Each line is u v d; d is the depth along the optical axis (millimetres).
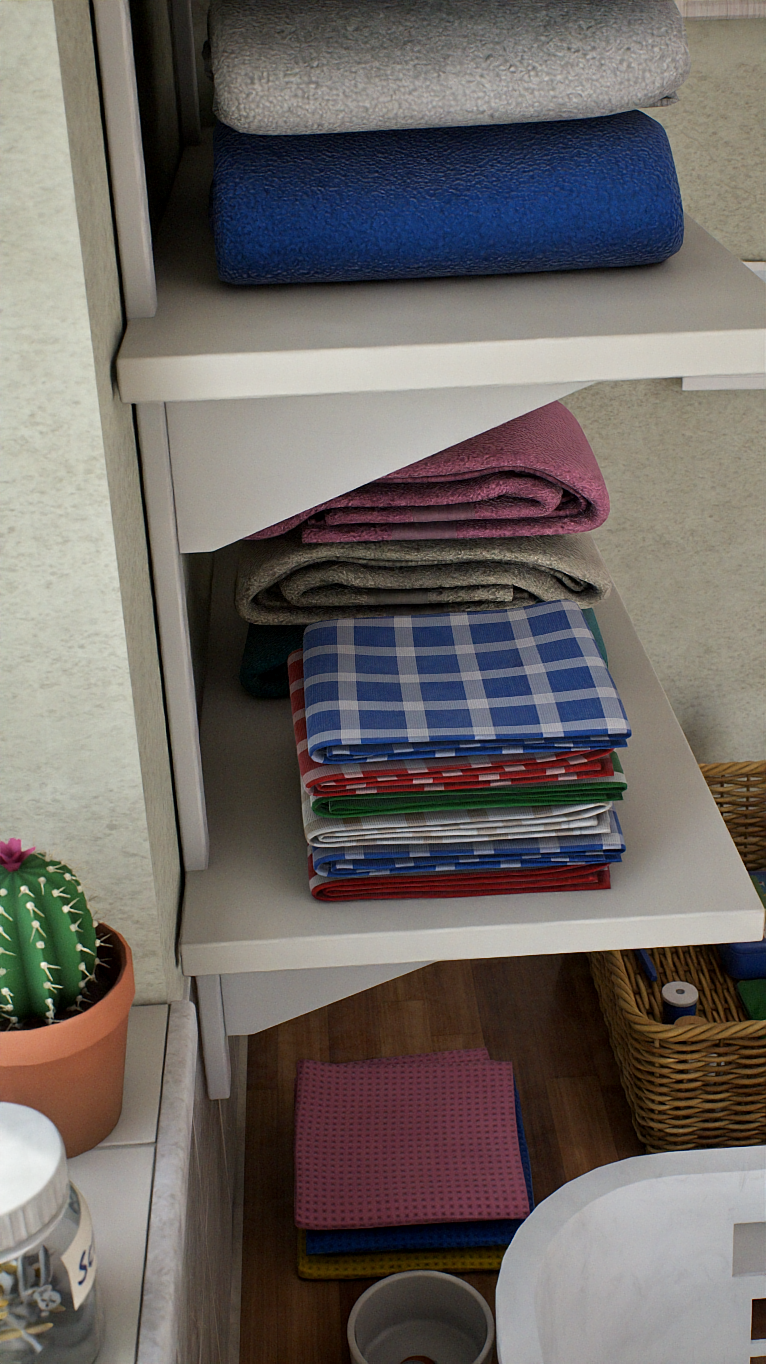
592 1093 1241
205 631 1172
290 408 776
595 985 1340
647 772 957
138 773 722
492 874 847
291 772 970
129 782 724
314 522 998
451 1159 1110
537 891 850
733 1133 1165
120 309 742
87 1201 664
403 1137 1130
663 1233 826
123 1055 692
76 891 658
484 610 942
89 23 685
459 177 773
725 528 1447
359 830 833
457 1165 1105
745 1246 1038
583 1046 1289
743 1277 839
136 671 726
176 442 780
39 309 628
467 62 746
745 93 1281
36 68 589
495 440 988
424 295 764
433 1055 1210
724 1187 821
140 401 692
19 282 623
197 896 857
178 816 866
